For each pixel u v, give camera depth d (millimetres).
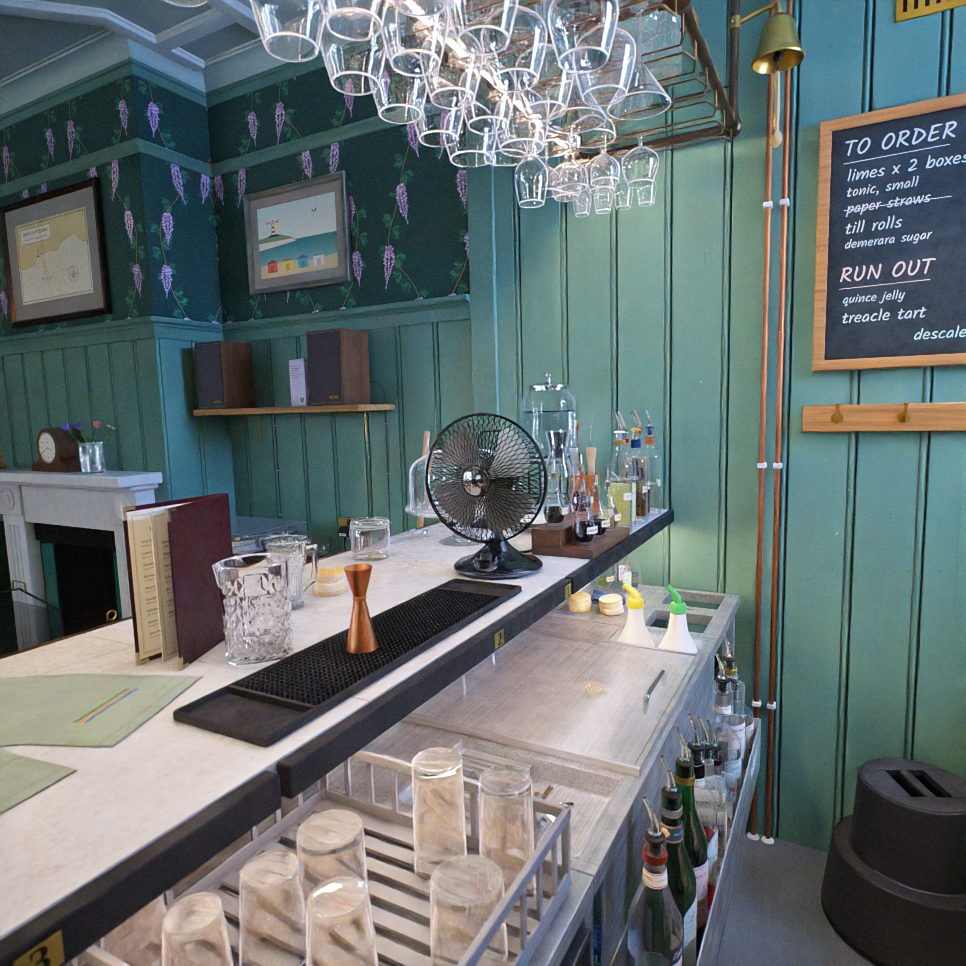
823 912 1807
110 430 2953
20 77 2831
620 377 2179
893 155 1750
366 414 2699
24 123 2988
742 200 1944
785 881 1927
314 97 2634
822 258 1846
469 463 1301
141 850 533
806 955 1669
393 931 744
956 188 1695
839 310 1850
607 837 915
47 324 3086
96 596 3574
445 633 998
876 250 1792
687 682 1382
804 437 1940
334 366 2445
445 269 2443
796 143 1871
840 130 1799
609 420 2214
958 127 1679
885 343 1808
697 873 1043
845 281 1835
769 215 1893
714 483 2077
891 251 1777
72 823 569
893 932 1603
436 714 1285
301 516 2936
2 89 2926
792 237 1897
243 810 603
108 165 2746
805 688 2020
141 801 599
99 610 3589
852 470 1892
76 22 2433
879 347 1815
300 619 1113
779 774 2097
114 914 497
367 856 867
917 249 1749
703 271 2019
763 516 2019
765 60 1784
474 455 1296
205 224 2930
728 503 2063
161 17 2460
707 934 976
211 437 2996
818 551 1958
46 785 625
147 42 2576
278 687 825
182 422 2861
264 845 895
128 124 2659
